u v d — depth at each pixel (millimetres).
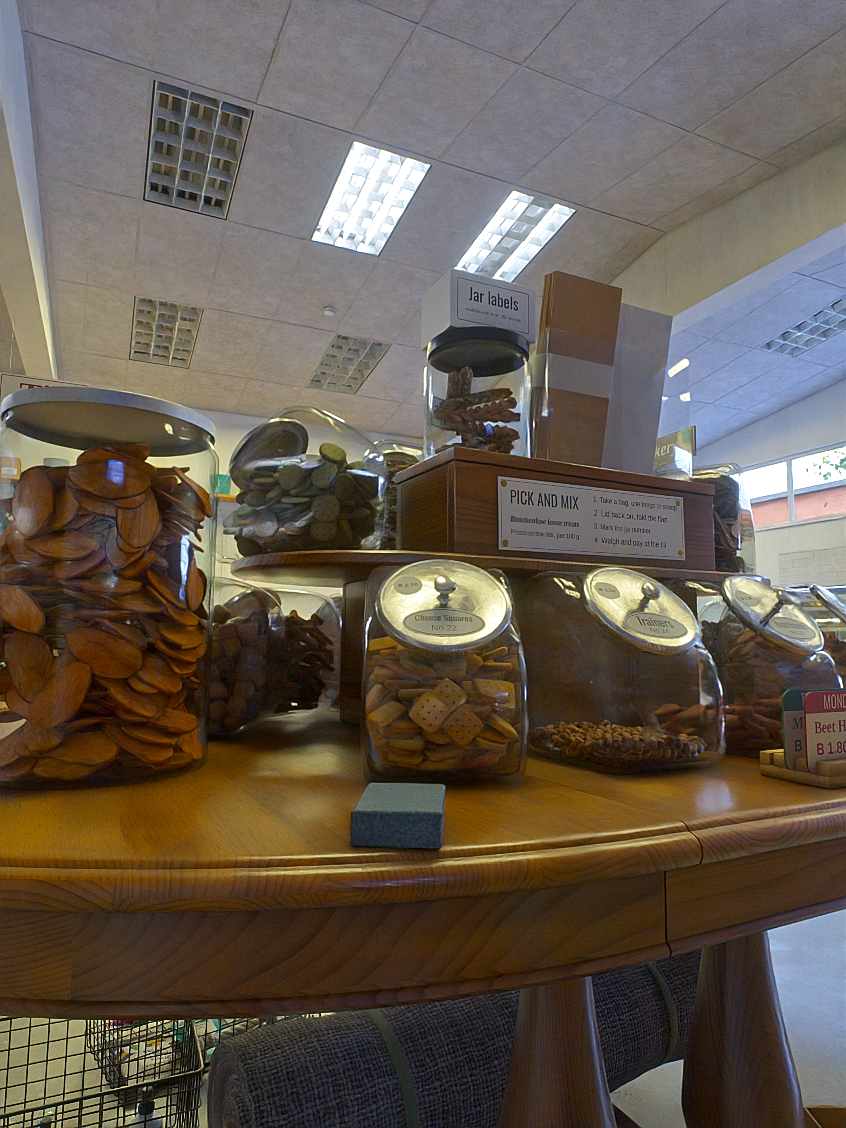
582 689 1081
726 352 7728
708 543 1130
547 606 1064
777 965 1986
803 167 4617
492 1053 1059
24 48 3974
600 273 6246
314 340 7100
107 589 673
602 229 5680
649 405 1214
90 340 6912
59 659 655
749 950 924
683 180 4958
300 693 1221
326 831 512
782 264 4831
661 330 1205
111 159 4767
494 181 5106
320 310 6598
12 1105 1233
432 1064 1020
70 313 6461
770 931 2217
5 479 7352
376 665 773
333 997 471
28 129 4350
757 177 4858
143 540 692
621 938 539
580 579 1066
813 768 684
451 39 3730
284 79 4143
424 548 987
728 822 565
